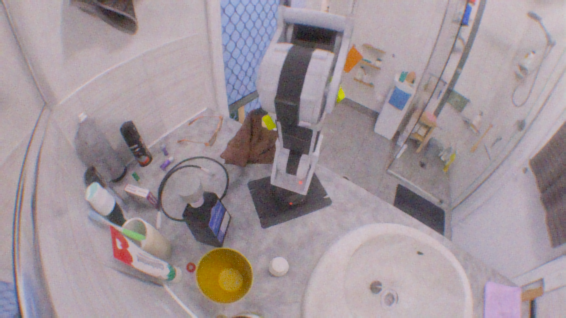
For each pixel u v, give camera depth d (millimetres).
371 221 423
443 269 345
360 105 2181
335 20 139
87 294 75
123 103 380
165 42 397
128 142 395
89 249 134
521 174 508
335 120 2027
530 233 307
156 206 393
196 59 521
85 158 327
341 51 152
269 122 371
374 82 1884
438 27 1019
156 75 431
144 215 379
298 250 371
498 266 457
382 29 1419
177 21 383
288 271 340
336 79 151
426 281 382
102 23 203
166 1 310
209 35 505
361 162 1632
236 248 363
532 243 268
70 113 240
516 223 448
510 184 608
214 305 279
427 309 330
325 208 442
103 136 328
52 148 152
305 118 170
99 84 286
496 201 720
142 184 436
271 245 374
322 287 307
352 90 2124
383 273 430
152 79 426
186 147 539
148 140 519
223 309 277
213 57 567
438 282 352
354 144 1786
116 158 387
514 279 286
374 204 456
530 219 339
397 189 1453
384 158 1697
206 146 547
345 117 2093
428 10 971
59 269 60
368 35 1556
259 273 333
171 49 422
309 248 375
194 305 272
